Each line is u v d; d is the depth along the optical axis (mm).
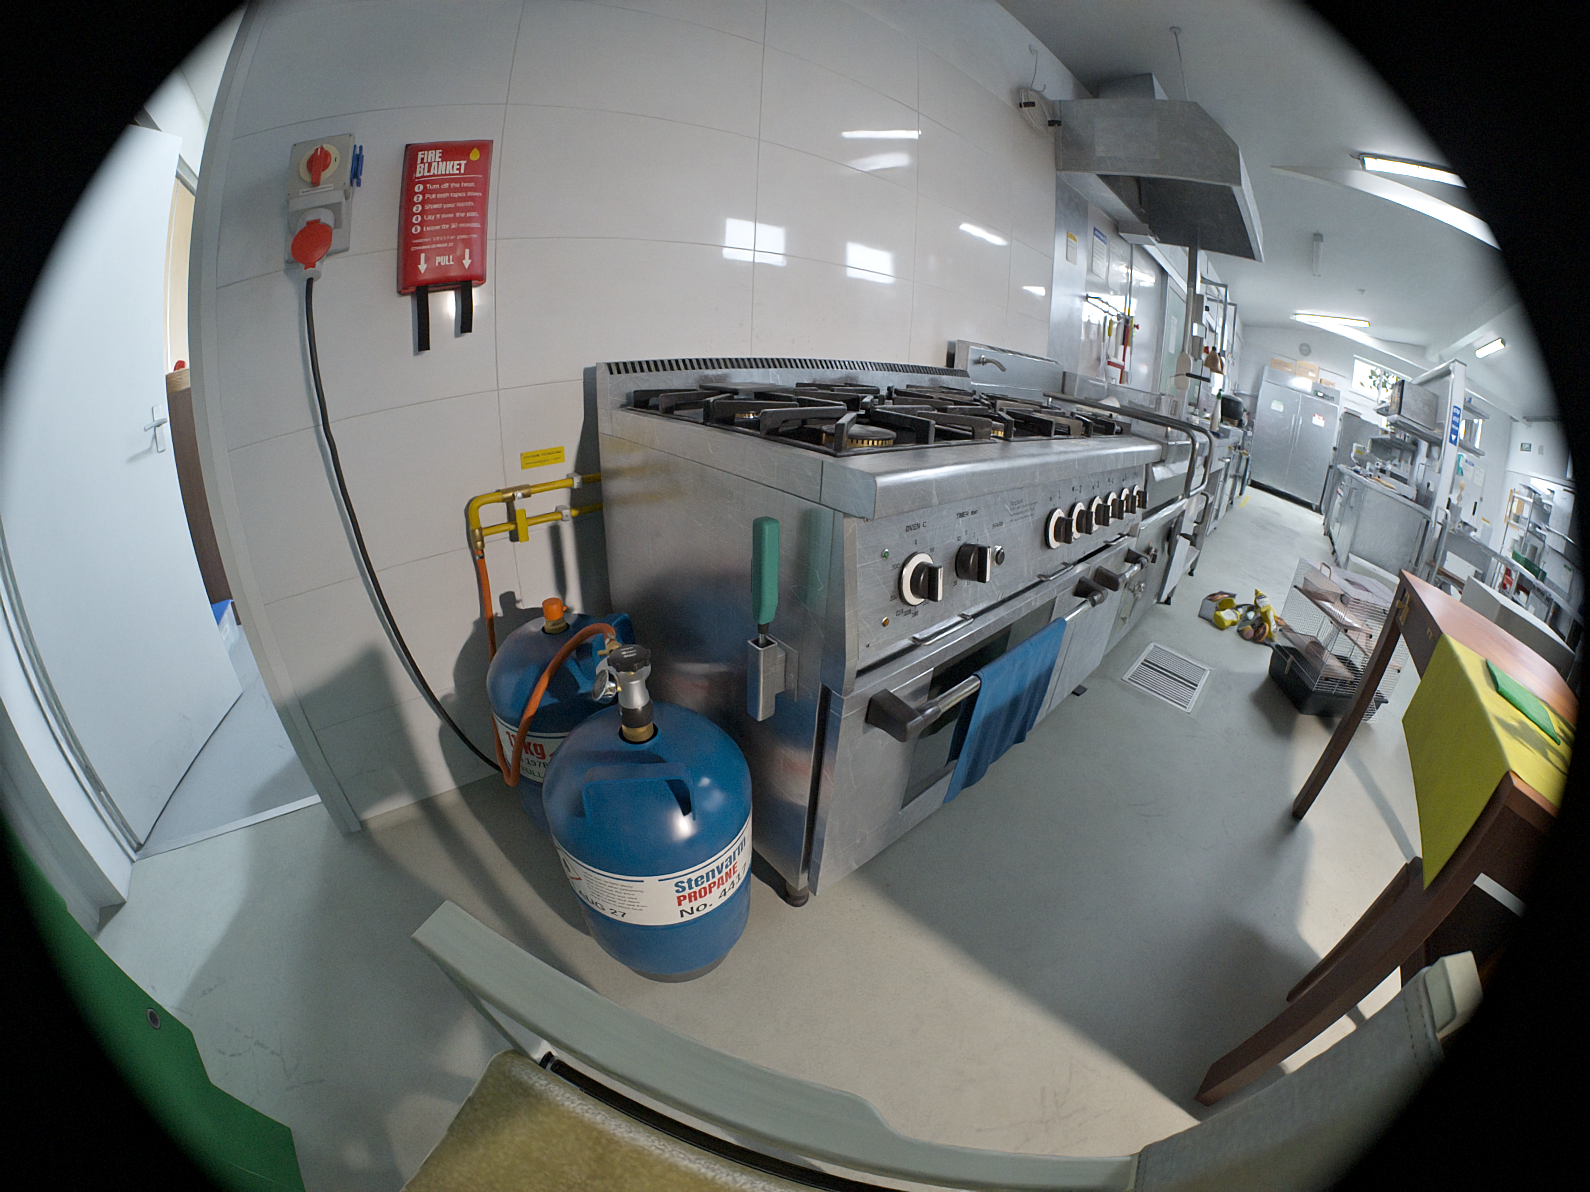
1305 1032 348
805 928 950
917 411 785
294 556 772
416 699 1039
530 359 945
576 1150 279
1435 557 1986
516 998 268
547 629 916
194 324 474
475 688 1127
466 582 1035
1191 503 1880
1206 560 3013
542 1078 337
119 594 753
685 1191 258
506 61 601
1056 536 900
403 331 764
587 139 793
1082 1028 698
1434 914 218
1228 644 1982
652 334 1084
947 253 1521
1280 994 613
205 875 732
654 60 764
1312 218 2055
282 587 771
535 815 977
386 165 588
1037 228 1771
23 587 356
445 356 837
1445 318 2202
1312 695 1413
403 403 820
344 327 687
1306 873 871
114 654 720
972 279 1641
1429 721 416
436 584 992
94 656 633
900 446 666
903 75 1113
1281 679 1632
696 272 1079
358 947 748
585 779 594
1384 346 3743
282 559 756
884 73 1078
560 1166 264
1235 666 1814
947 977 839
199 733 1086
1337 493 3839
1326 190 1580
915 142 1255
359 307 690
